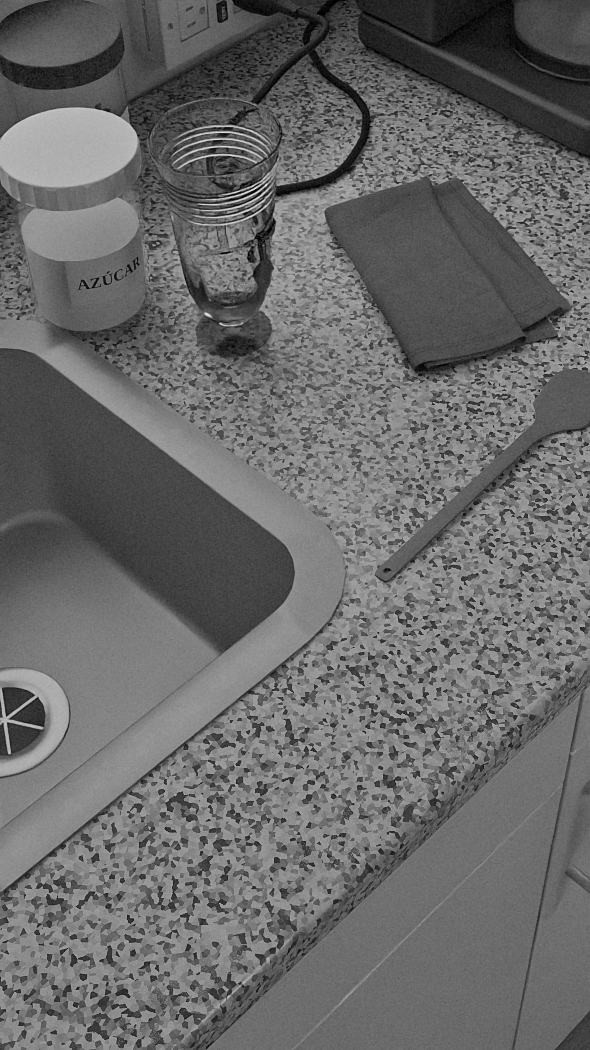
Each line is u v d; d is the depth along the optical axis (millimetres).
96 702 920
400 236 977
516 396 883
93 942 660
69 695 924
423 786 707
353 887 677
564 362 901
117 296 910
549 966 1206
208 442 865
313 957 764
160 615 964
